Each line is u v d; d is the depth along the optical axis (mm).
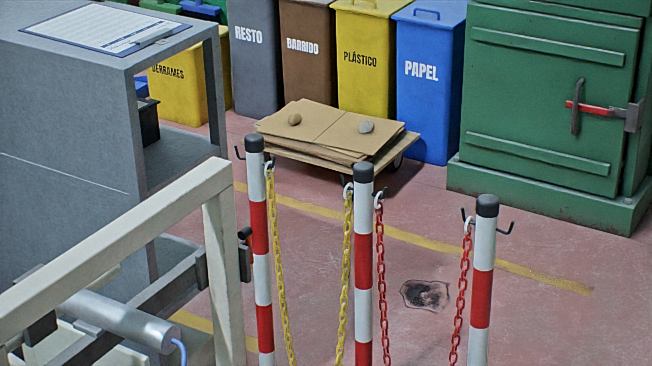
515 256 3333
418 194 3718
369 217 2020
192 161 2294
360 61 3890
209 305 3119
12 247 2498
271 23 4060
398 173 3867
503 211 3596
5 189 2407
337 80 4090
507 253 3350
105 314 1454
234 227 1625
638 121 3231
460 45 3717
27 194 2367
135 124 2075
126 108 2046
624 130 3250
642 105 3225
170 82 4221
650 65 3190
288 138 3752
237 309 1696
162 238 2624
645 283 3180
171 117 4313
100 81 2058
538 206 3555
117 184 2171
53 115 2188
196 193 1510
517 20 3310
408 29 3710
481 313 1957
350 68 3933
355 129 3778
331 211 3617
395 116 4023
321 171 3894
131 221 1415
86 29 2205
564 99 3340
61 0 2402
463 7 3778
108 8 2330
